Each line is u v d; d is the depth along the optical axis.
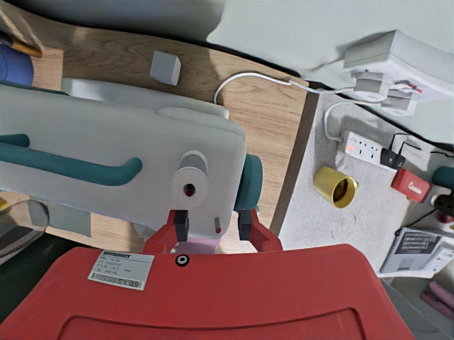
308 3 0.178
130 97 0.336
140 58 0.381
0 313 0.387
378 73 0.204
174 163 0.168
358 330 0.067
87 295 0.075
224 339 0.069
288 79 0.430
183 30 0.356
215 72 0.409
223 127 0.180
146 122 0.159
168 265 0.095
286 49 0.329
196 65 0.400
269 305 0.079
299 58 0.350
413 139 0.521
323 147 0.489
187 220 0.150
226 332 0.071
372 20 0.163
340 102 0.379
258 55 0.408
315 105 0.463
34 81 0.356
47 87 0.365
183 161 0.142
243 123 0.448
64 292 0.074
